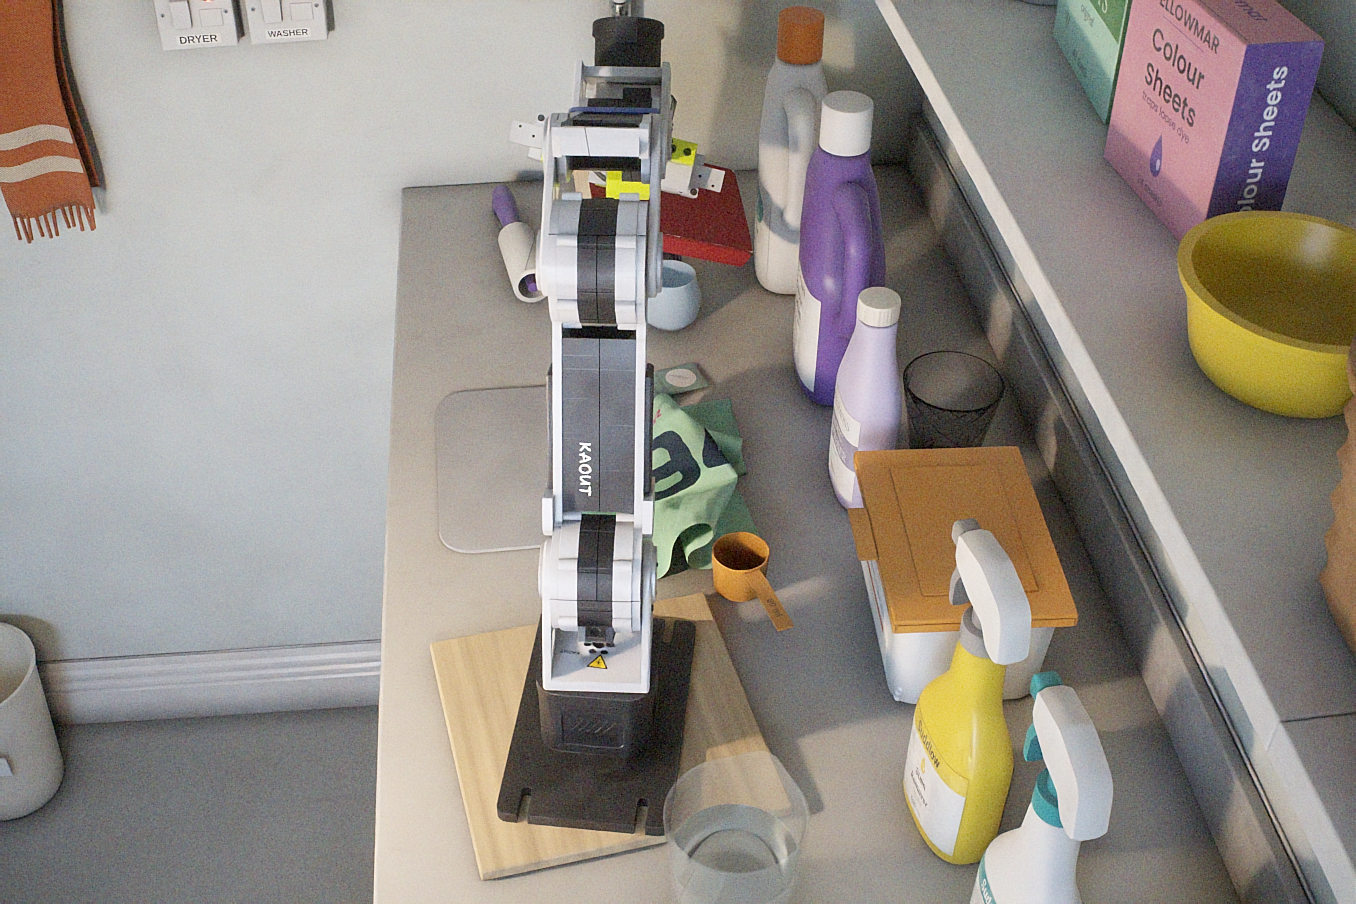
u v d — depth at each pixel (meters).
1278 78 0.712
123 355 1.965
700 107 1.833
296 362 2.003
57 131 1.684
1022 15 1.005
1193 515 0.623
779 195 1.599
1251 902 1.064
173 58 1.715
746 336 1.618
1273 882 1.028
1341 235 0.704
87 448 2.053
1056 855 0.920
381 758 1.184
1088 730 0.880
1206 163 0.747
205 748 2.341
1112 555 1.303
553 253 1.002
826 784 1.169
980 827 1.080
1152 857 1.115
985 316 1.620
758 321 1.640
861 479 1.275
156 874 2.160
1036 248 0.779
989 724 1.040
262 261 1.900
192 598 2.249
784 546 1.372
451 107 1.797
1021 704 1.231
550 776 1.145
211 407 2.034
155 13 1.678
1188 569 0.610
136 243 1.862
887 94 1.848
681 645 1.249
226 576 2.229
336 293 1.943
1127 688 1.244
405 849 1.119
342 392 2.042
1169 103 0.774
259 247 1.887
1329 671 0.557
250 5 1.656
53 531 2.139
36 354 1.947
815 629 1.294
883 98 1.851
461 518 1.392
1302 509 0.626
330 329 1.977
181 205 1.837
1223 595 0.587
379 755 1.187
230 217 1.856
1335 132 0.887
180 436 2.058
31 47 1.619
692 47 1.782
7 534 2.133
